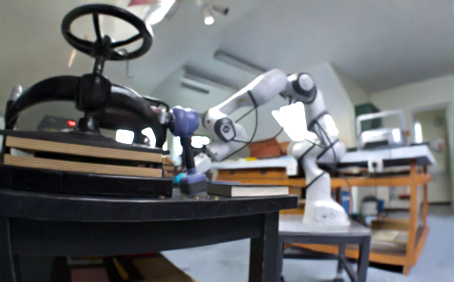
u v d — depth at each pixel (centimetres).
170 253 167.6
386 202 383.1
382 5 187.4
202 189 61.9
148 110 59.3
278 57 334.6
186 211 44.5
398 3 176.2
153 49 228.6
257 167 223.7
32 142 33.0
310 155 99.3
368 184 134.3
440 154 380.7
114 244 40.4
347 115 395.2
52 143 35.4
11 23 67.5
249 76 408.9
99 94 49.8
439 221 222.2
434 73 297.2
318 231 78.0
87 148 39.6
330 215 91.1
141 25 50.7
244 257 166.7
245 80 427.2
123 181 42.6
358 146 139.2
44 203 29.0
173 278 83.3
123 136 538.9
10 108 37.8
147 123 60.6
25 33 82.6
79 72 178.3
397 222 163.4
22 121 193.0
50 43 108.2
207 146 94.9
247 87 94.5
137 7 128.6
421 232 147.4
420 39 223.5
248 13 237.9
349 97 365.9
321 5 210.4
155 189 46.6
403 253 109.0
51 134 37.2
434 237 161.7
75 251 35.5
